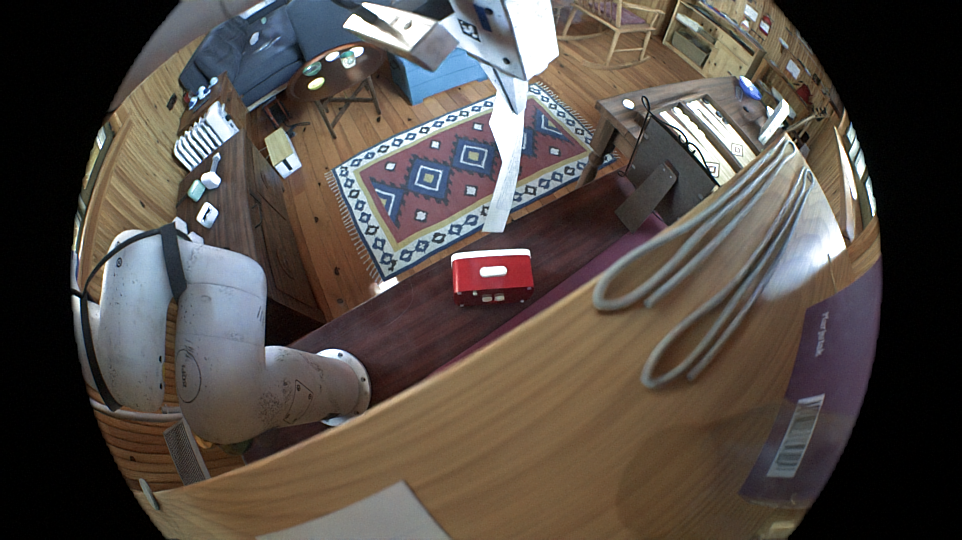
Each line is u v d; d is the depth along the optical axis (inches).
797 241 5.40
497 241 20.82
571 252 20.57
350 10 4.90
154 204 32.26
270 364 10.27
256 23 75.35
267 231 40.46
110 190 16.47
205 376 6.27
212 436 6.01
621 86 71.64
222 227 35.14
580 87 70.32
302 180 60.73
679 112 28.63
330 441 4.19
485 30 6.53
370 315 19.24
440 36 5.10
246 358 7.70
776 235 5.33
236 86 56.66
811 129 46.91
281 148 57.70
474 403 4.44
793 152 6.64
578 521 3.74
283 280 39.31
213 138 43.80
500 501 3.92
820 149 30.46
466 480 4.04
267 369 9.89
